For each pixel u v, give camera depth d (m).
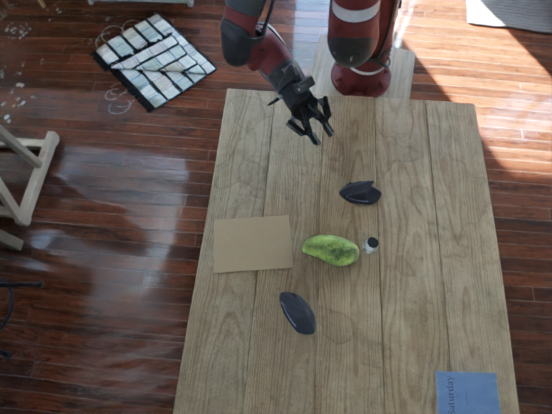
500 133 2.004
